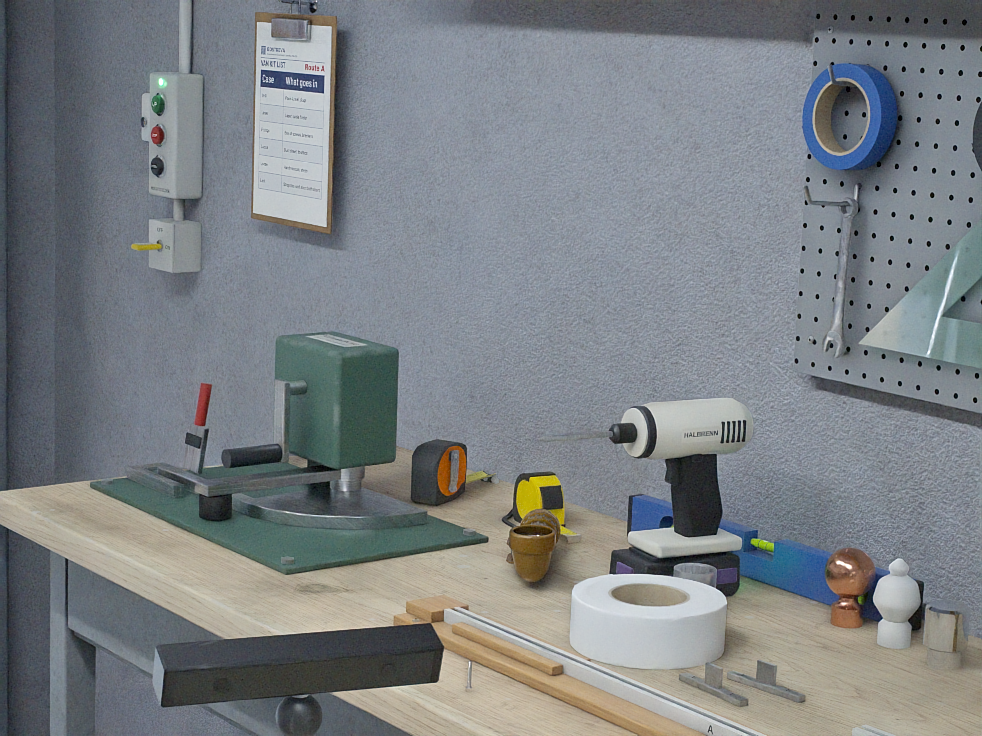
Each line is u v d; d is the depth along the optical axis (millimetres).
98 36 3667
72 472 3878
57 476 3929
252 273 3315
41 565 3953
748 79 2411
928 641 2086
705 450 2280
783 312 2394
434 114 2898
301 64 3092
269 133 3176
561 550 2482
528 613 2223
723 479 2494
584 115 2645
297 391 2605
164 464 2742
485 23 2792
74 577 2616
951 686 2035
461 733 1886
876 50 2223
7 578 3820
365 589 2289
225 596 2243
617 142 2599
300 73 3096
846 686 2023
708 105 2466
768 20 2378
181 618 2403
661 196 2543
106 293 3716
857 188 2252
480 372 2859
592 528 2591
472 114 2830
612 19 2589
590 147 2641
